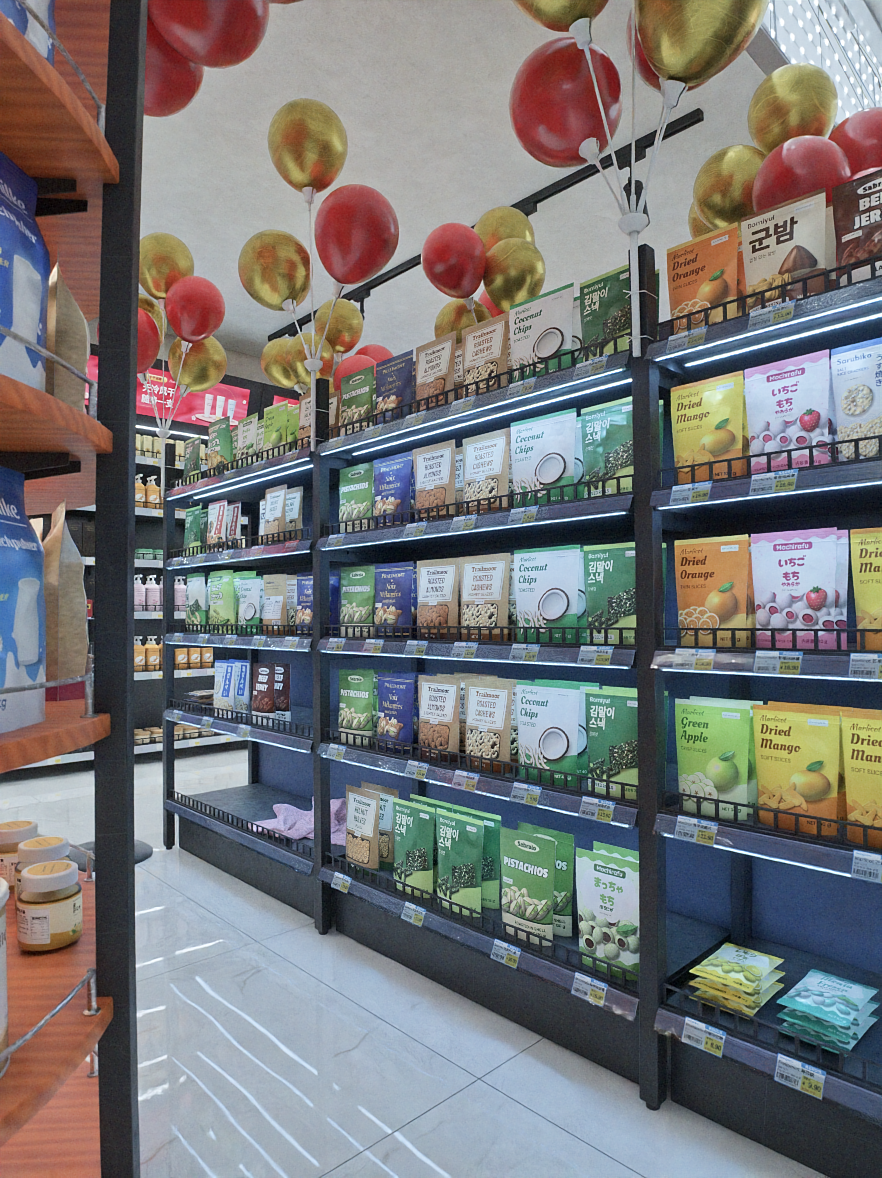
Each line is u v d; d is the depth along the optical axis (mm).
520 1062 1370
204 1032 1473
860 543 1110
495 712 1572
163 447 2697
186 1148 1138
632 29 1273
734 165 1821
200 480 2490
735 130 2769
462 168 3024
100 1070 777
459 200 3266
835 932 1365
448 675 1779
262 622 2365
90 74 1059
